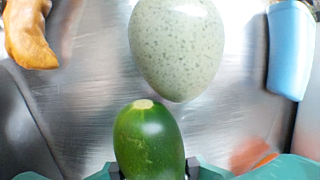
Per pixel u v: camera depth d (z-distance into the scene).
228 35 0.105
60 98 0.103
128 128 0.062
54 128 0.108
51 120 0.106
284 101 0.126
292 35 0.064
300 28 0.054
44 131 0.108
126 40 0.100
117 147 0.065
